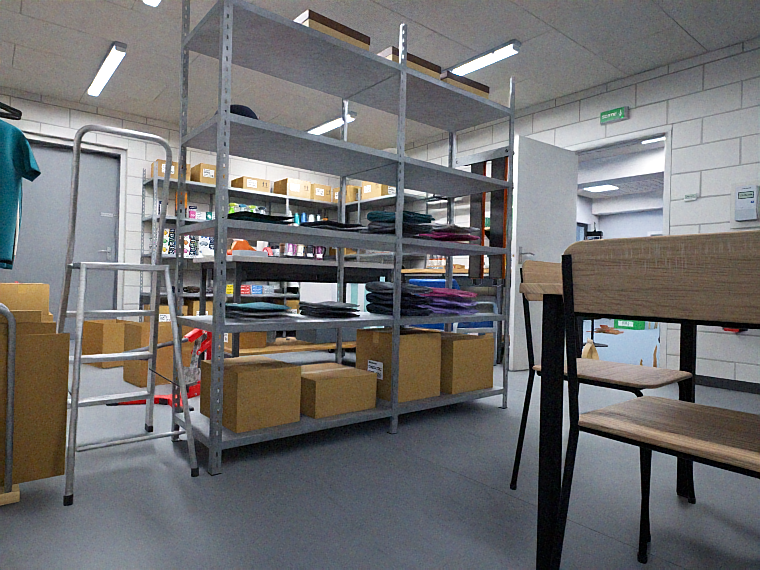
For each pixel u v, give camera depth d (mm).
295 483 1769
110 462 1925
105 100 5199
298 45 2154
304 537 1397
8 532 1384
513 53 3770
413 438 2321
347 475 1855
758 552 1379
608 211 11953
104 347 3895
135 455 2007
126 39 3853
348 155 2301
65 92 5001
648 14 3320
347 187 6865
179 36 3784
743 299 795
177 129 5943
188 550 1315
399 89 2405
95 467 1871
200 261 3822
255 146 2187
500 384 3654
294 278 3750
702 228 3831
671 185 4011
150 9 3414
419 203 6317
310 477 1827
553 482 1172
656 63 4033
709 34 3557
